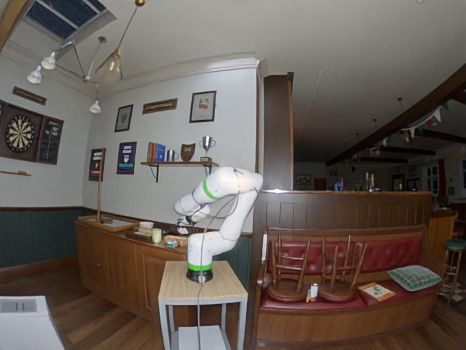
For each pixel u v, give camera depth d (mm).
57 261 1676
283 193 1622
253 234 1661
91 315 1096
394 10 730
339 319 991
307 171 8471
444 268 754
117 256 1403
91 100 2293
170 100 1979
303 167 8531
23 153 1292
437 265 859
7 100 936
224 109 1825
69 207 2004
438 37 678
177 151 1904
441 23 511
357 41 1268
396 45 1105
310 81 2140
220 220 1732
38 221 1498
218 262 1183
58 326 746
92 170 2217
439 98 1369
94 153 2236
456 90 1012
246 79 1802
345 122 3321
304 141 5011
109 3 895
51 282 1294
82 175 2264
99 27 1169
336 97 2433
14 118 1078
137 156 2030
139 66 1893
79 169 2207
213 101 1840
